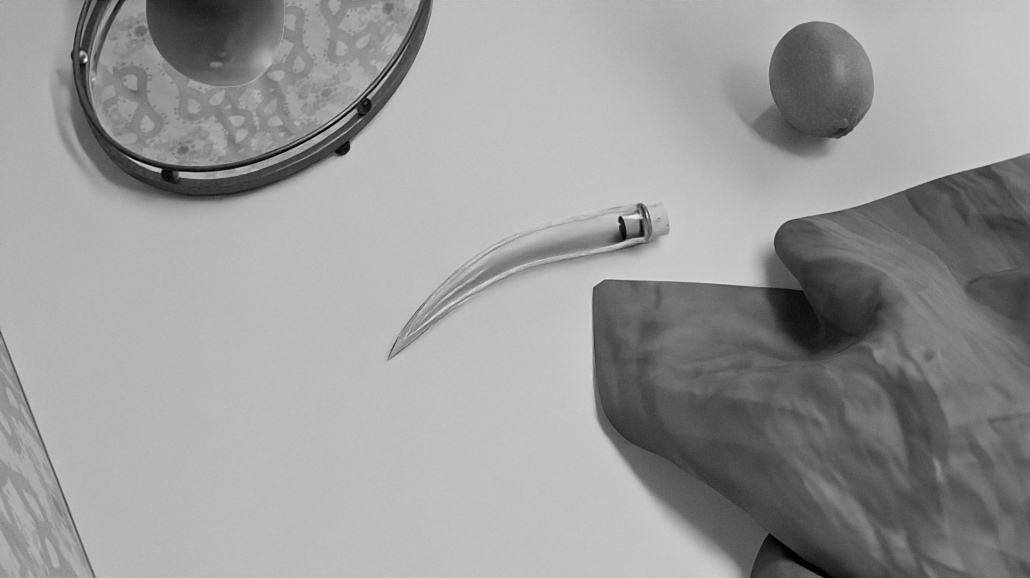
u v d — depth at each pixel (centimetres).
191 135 63.8
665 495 52.7
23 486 44.4
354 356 56.9
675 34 70.8
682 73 68.9
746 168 64.5
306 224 61.8
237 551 50.9
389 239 61.2
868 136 66.0
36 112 66.4
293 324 58.0
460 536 51.4
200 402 55.3
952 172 64.5
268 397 55.5
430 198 62.9
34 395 55.4
